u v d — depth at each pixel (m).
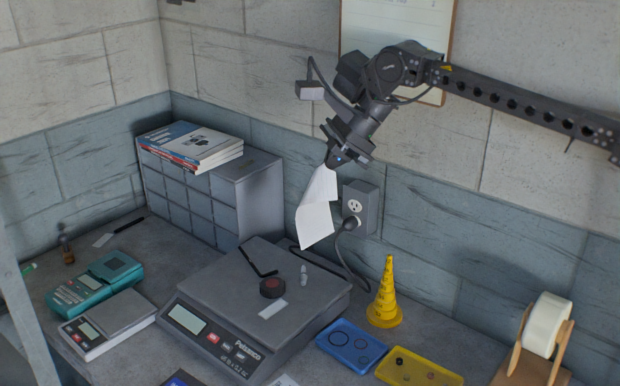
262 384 1.014
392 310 1.141
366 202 1.132
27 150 1.267
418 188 1.087
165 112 1.545
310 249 1.381
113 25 1.332
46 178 1.327
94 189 1.445
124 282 1.235
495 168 0.957
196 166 1.231
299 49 1.147
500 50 0.867
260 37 1.209
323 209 1.025
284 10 1.131
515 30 0.838
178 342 1.110
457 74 0.797
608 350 0.952
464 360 1.061
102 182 1.457
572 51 0.796
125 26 1.358
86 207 1.444
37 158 1.293
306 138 1.242
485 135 0.944
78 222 1.440
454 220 1.060
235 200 1.243
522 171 0.925
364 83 0.870
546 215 0.928
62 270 1.323
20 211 1.303
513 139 0.913
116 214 1.528
